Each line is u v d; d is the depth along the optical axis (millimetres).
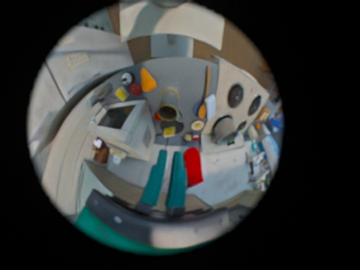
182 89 278
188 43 290
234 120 257
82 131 303
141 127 327
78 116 255
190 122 434
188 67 180
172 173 58
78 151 233
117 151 332
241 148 238
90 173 191
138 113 288
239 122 232
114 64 426
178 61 171
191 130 496
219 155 369
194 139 477
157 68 221
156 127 567
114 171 489
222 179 205
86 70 164
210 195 163
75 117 225
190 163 348
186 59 151
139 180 422
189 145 520
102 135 261
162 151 80
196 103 312
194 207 80
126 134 223
